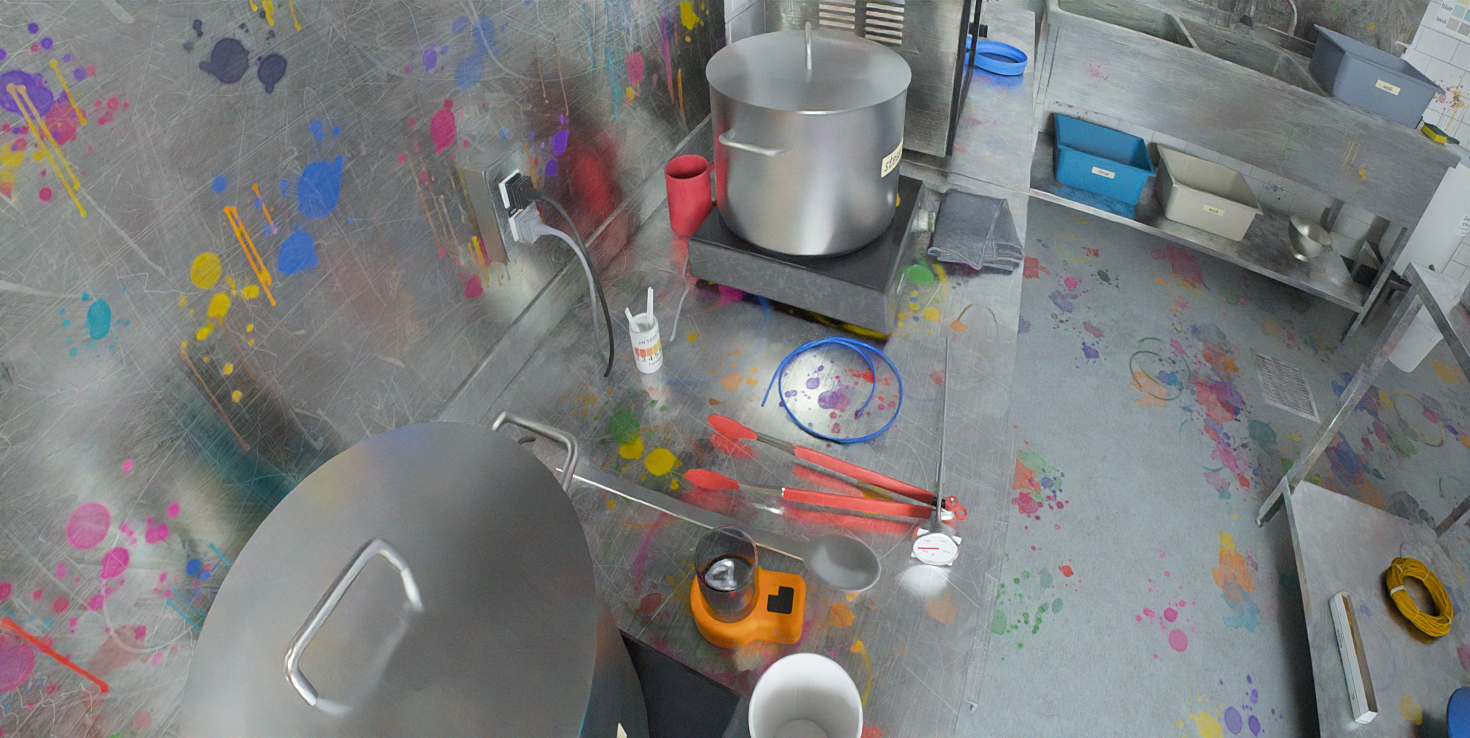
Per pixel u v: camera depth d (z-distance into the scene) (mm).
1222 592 1420
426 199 618
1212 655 1309
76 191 280
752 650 568
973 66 1419
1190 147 2523
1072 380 2005
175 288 370
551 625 307
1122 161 2583
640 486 695
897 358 819
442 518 346
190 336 390
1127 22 2293
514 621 305
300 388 510
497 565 326
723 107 771
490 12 628
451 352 710
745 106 735
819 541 634
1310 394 1871
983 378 786
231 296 421
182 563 405
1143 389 1955
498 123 693
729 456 725
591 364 839
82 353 304
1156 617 1408
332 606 270
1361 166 1639
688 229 1024
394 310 610
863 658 555
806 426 744
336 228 515
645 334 780
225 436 437
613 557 641
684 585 617
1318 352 2021
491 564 326
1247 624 1343
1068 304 2276
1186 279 2368
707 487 691
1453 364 1906
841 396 778
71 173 274
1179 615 1400
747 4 1269
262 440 476
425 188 612
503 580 320
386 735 257
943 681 533
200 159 367
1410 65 1564
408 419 662
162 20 308
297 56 427
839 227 811
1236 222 2172
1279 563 1444
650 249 1014
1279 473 1654
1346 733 938
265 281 452
